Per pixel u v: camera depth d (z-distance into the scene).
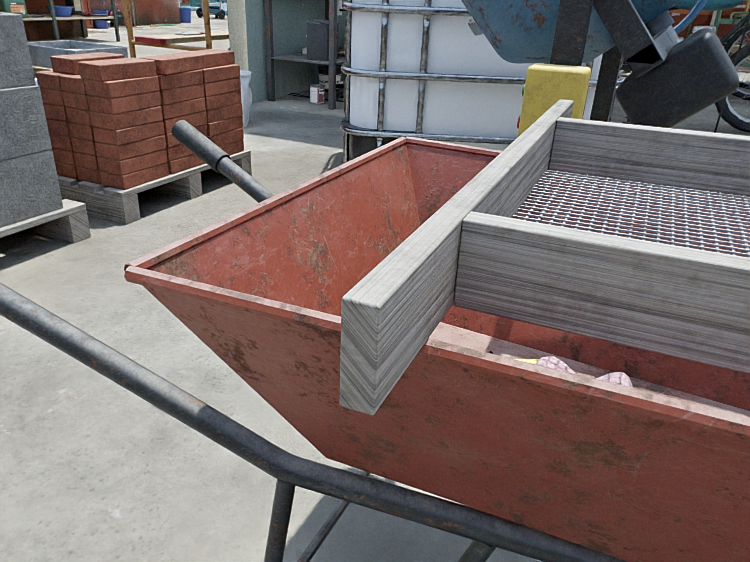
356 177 0.839
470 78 2.166
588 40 1.287
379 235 0.857
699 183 0.746
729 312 0.386
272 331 0.492
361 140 2.338
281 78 4.796
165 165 2.365
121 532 1.007
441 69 2.193
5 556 0.962
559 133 0.788
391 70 2.206
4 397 1.312
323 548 0.991
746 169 0.721
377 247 0.846
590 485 0.483
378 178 0.888
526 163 0.642
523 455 0.488
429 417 0.501
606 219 0.634
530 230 0.418
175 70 2.300
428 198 0.964
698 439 0.383
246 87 3.718
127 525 1.020
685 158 0.742
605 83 1.777
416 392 0.477
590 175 0.793
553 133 0.787
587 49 1.322
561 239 0.410
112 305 1.688
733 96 5.631
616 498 0.482
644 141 0.753
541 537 0.611
